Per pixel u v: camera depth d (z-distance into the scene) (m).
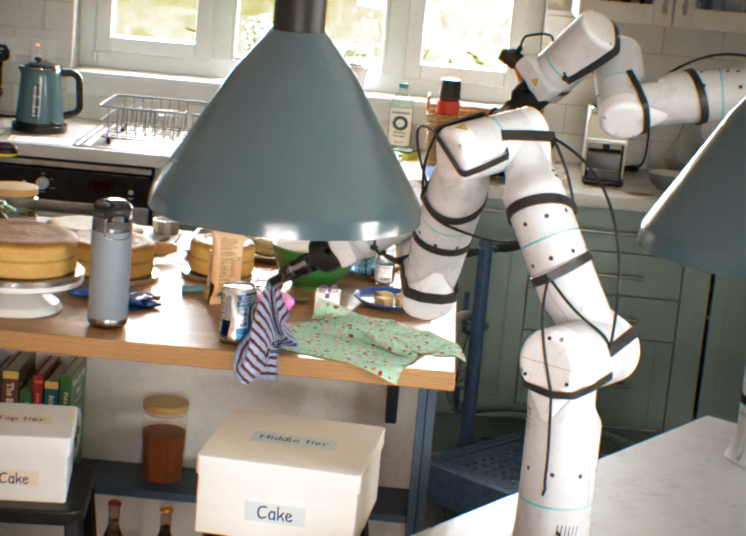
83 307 3.734
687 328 5.684
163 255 4.266
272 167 1.377
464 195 3.101
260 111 1.394
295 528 3.229
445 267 3.252
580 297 2.984
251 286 3.574
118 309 3.573
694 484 3.513
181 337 3.571
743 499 3.450
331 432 3.413
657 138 6.147
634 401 5.754
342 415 3.987
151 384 3.993
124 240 3.544
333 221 1.373
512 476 5.138
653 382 5.729
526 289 5.714
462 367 5.757
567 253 2.989
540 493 2.966
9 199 5.678
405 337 3.703
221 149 1.395
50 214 5.621
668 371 5.718
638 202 5.580
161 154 5.643
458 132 3.005
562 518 2.967
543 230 2.994
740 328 5.684
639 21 5.722
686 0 5.657
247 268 4.064
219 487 3.234
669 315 5.677
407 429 3.987
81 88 5.891
